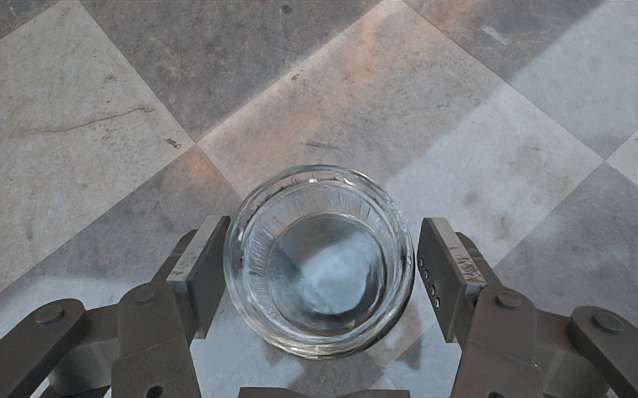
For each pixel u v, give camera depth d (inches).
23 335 2.68
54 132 8.81
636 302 6.67
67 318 2.84
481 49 8.58
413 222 7.45
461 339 3.42
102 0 10.01
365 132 8.15
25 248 7.94
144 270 7.58
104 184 8.27
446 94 8.29
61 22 9.88
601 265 6.91
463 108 8.15
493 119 8.01
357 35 8.98
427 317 6.87
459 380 2.13
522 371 2.18
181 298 3.33
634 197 7.25
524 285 6.91
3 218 8.21
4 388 2.28
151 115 8.74
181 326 2.76
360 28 9.04
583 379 2.81
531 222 7.26
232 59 9.05
